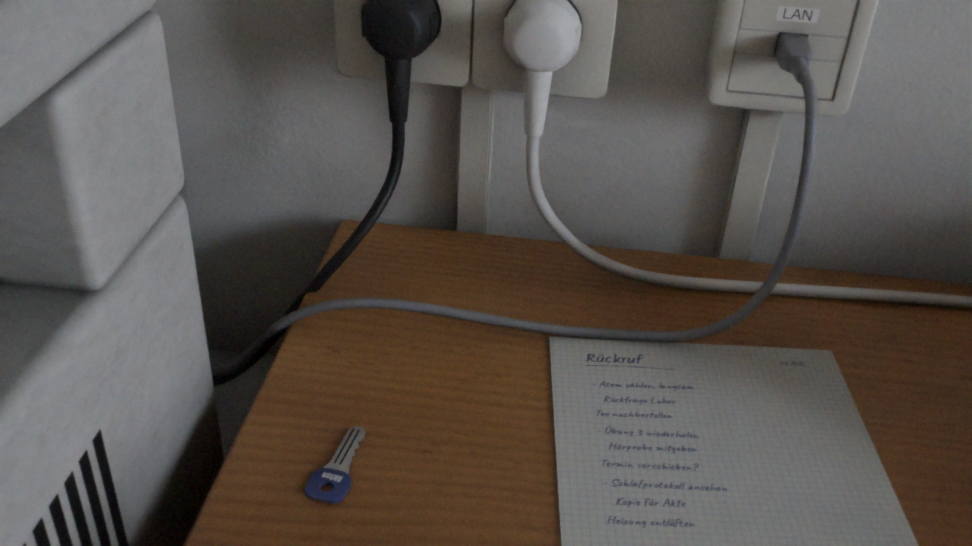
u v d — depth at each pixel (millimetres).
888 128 537
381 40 475
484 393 466
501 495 412
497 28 490
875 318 533
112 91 339
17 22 278
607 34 484
